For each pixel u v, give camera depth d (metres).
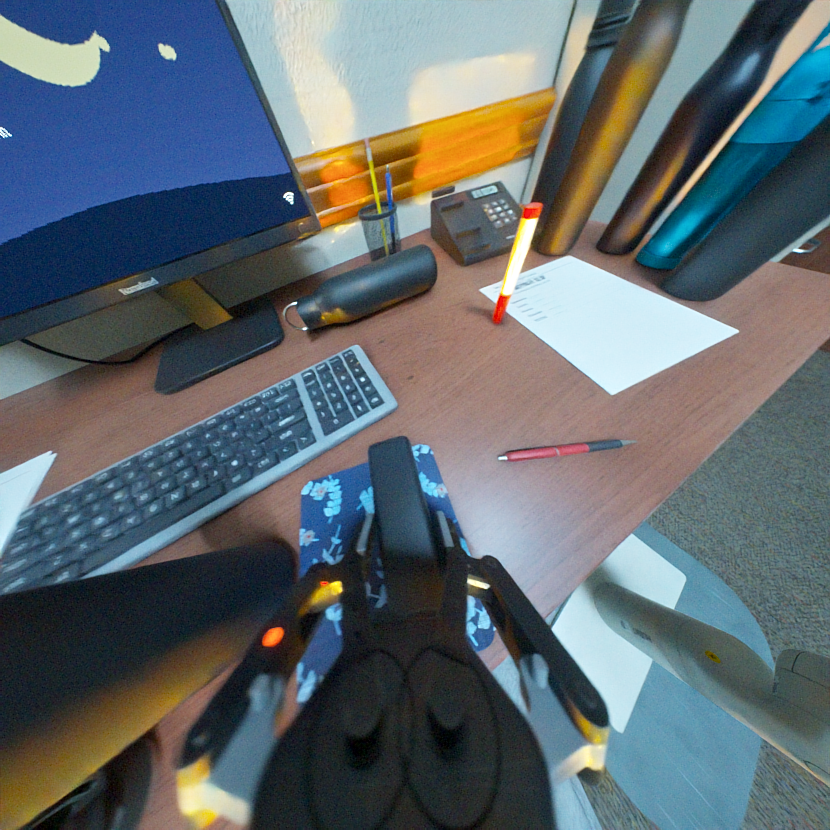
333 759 0.051
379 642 0.075
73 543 0.186
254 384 0.297
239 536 0.189
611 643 0.392
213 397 0.293
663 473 0.174
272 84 0.290
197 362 0.324
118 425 0.287
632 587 0.428
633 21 0.209
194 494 0.200
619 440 0.185
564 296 0.314
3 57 0.145
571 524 0.163
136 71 0.170
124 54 0.164
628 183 0.440
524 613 0.084
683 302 0.278
